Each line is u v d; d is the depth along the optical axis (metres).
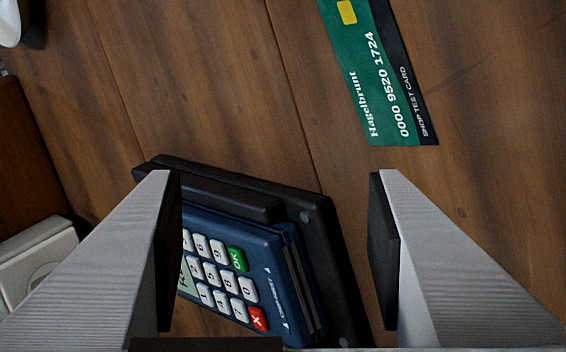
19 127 0.917
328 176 0.577
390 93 0.496
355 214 0.573
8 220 0.924
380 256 0.174
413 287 0.149
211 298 0.679
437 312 0.135
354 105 0.526
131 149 0.784
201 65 0.635
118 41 0.713
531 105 0.426
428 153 0.496
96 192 0.889
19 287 0.887
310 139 0.574
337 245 0.592
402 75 0.482
